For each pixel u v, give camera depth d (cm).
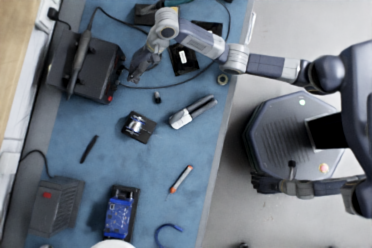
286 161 178.5
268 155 178.7
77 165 123.8
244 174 202.8
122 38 127.6
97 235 121.8
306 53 208.6
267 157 178.7
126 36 127.7
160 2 116.7
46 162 123.5
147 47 103.0
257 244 199.5
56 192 104.8
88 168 123.7
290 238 199.7
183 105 125.5
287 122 180.1
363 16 210.5
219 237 199.9
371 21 210.2
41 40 122.3
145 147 124.3
